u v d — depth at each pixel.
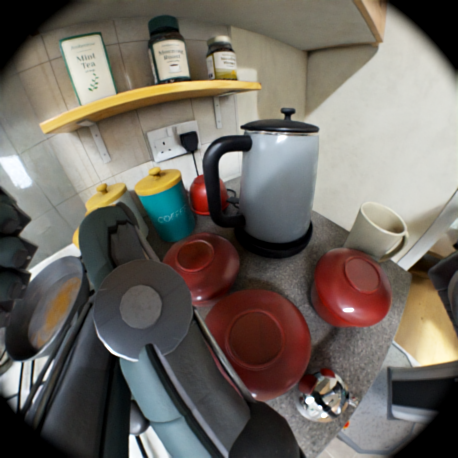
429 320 0.615
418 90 0.200
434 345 0.482
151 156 0.362
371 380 0.108
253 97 0.426
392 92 0.267
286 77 0.434
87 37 0.097
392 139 0.350
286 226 0.241
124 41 0.167
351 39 0.223
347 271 0.146
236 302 0.143
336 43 0.271
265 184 0.209
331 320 0.149
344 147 0.530
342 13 0.135
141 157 0.348
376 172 0.460
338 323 0.142
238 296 0.150
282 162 0.181
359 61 0.286
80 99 0.149
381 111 0.333
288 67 0.409
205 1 0.143
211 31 0.233
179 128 0.348
